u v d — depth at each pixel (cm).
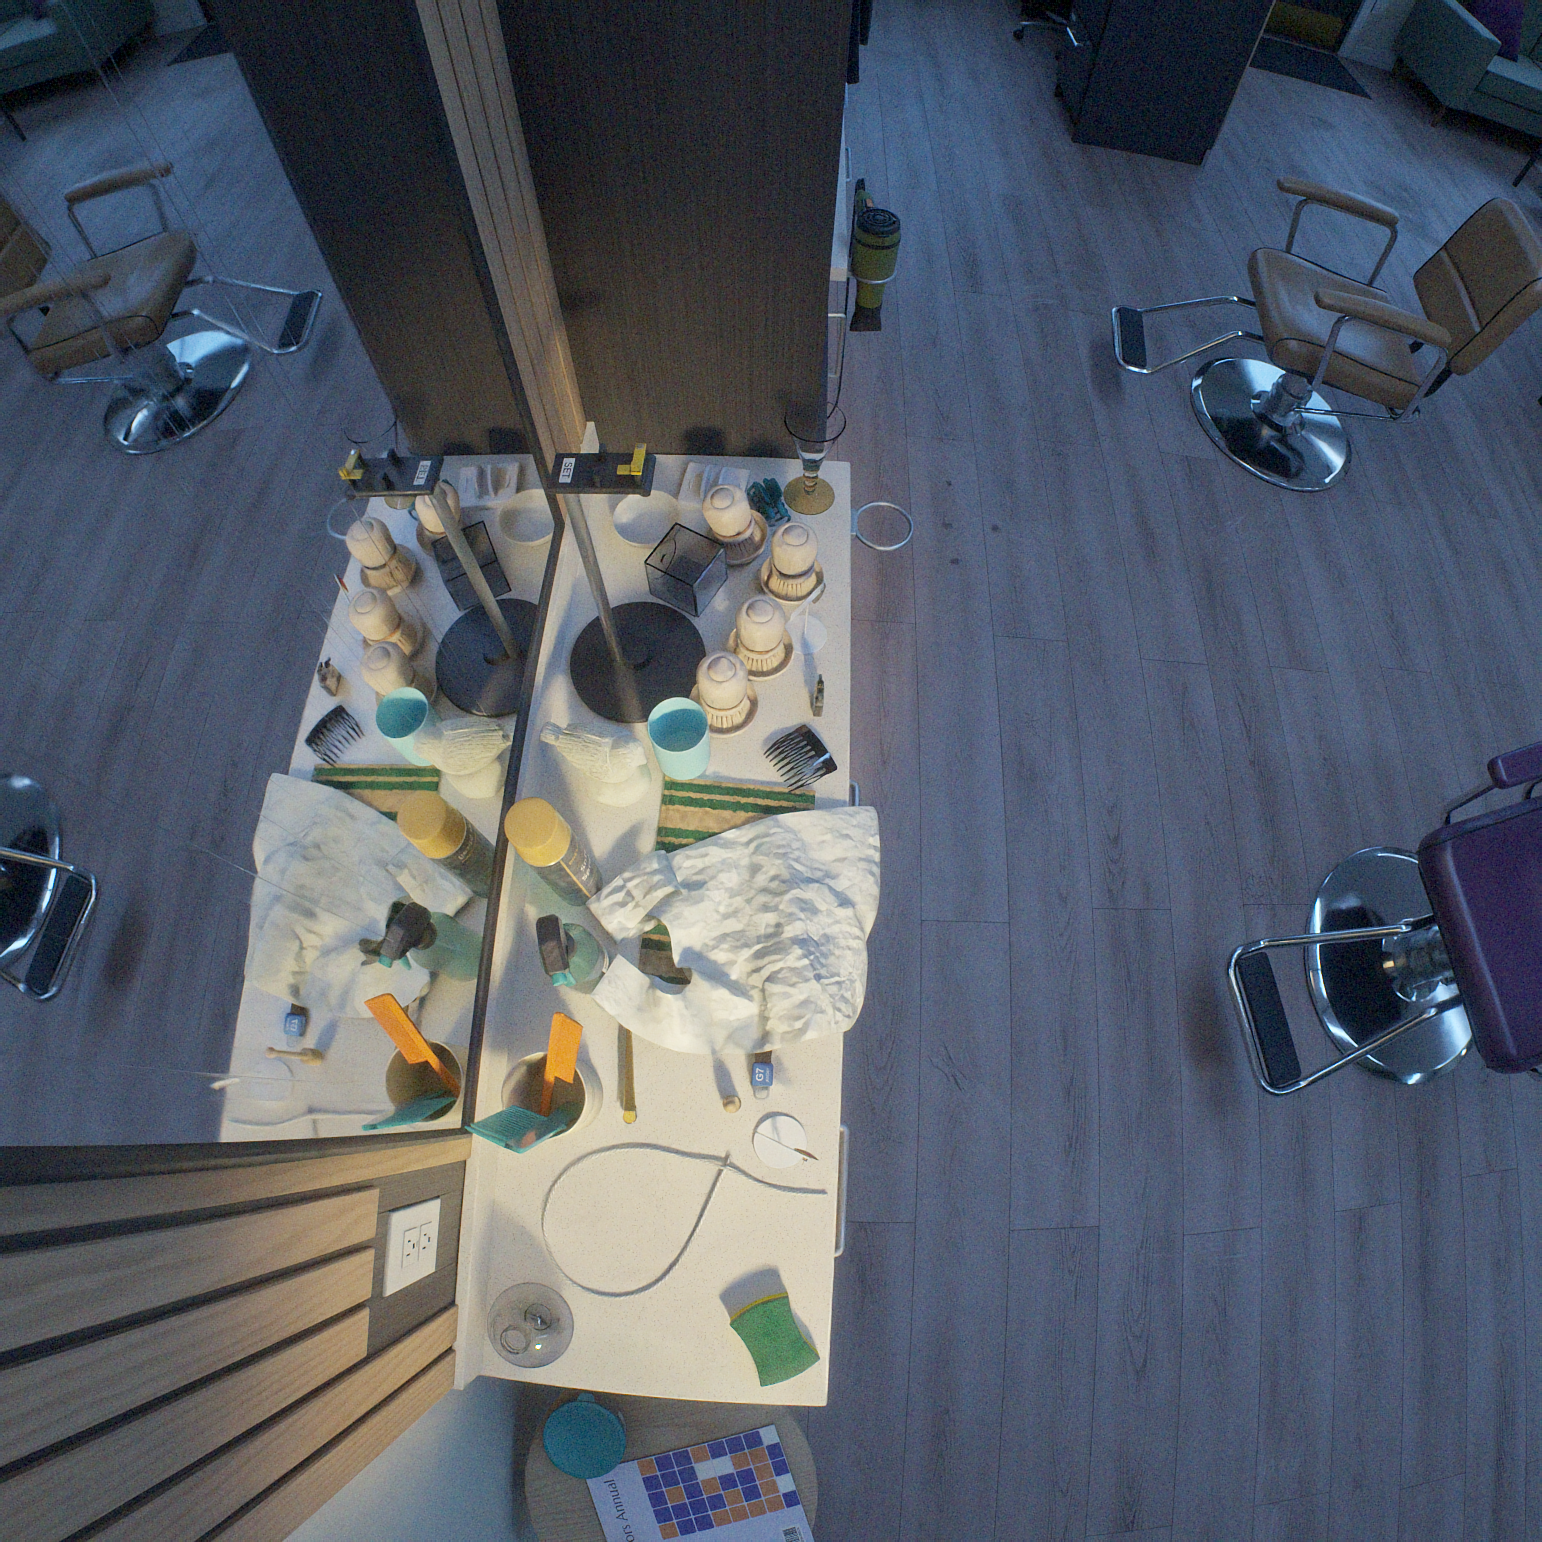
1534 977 122.4
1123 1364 142.7
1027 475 224.6
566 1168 87.4
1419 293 187.8
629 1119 88.1
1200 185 292.5
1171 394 239.8
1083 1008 171.2
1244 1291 147.2
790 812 102.8
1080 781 190.6
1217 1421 136.7
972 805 188.3
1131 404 237.2
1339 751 194.1
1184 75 262.3
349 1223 54.0
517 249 78.9
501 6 62.0
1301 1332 142.9
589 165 79.3
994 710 197.1
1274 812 187.8
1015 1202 156.3
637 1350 79.9
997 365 241.5
